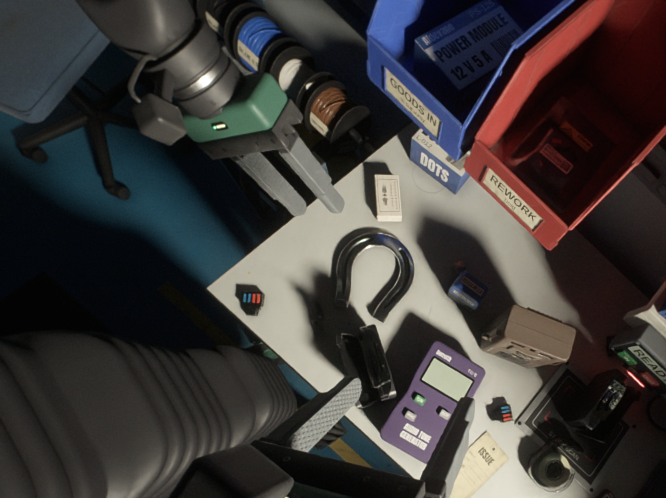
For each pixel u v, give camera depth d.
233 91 0.328
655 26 0.407
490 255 0.659
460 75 0.410
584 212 0.378
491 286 0.649
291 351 0.560
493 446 0.599
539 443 0.614
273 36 0.658
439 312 0.620
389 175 0.619
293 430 0.241
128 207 1.367
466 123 0.384
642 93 0.466
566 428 0.628
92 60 1.024
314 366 0.563
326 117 0.668
